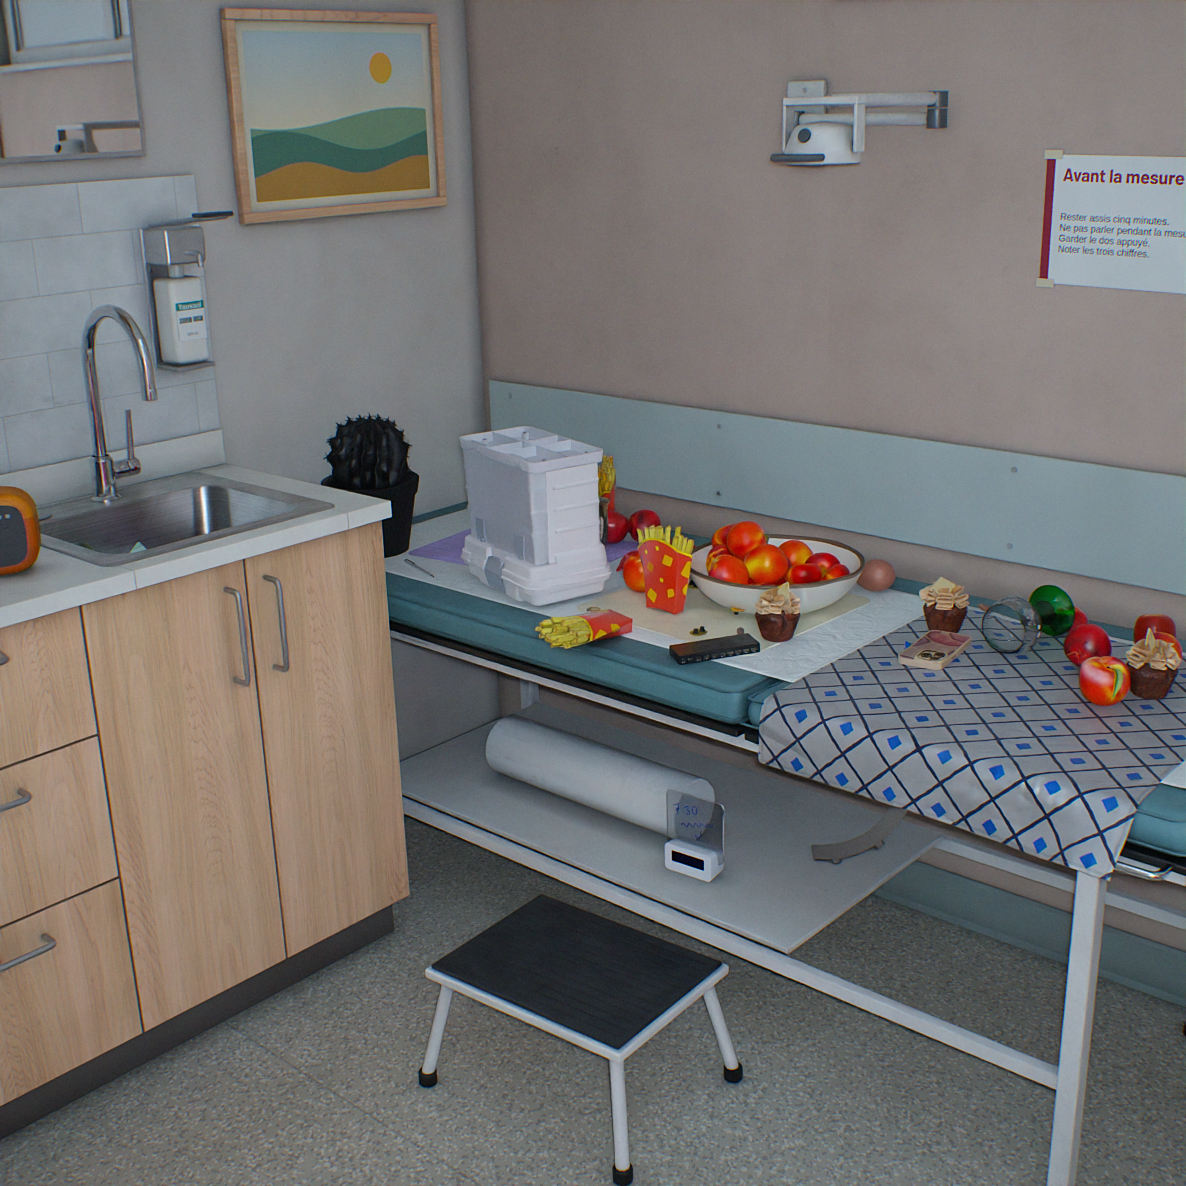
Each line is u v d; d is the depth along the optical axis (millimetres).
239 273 2895
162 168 2725
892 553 2812
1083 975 2009
